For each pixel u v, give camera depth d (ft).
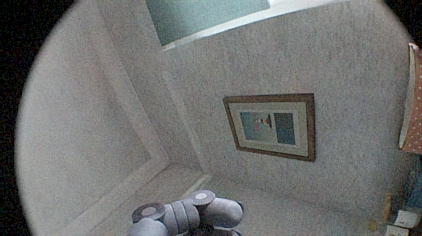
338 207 2.131
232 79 1.976
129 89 3.315
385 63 1.143
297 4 1.574
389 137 1.394
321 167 1.962
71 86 2.683
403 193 1.556
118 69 3.123
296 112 1.726
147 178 3.846
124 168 3.597
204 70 2.121
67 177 2.812
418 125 0.896
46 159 2.535
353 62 1.266
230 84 2.028
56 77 2.482
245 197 2.762
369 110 1.383
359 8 1.046
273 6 1.698
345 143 1.658
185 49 2.097
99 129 3.137
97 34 2.782
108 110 3.213
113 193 3.440
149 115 3.501
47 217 2.585
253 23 1.515
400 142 1.138
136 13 2.184
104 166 3.287
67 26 2.417
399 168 1.468
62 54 2.477
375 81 1.247
